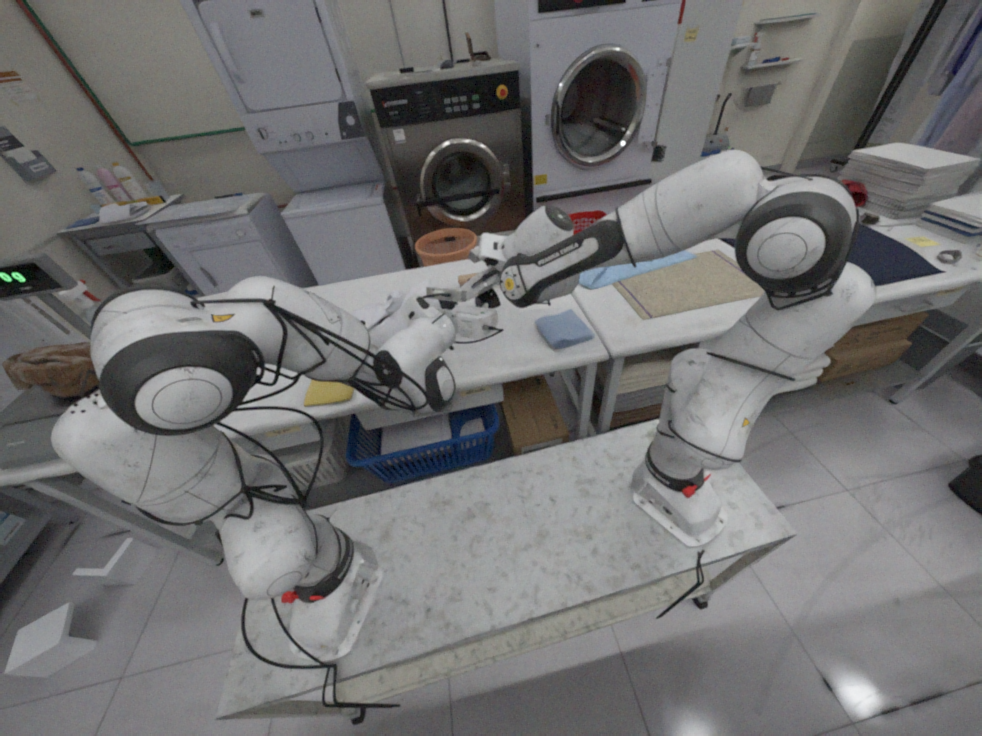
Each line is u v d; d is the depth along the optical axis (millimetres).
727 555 753
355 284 1475
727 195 431
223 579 1460
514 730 1070
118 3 2437
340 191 2542
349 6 2663
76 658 1299
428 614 724
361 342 494
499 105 2143
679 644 1181
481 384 1008
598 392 1551
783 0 3169
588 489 887
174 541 1310
